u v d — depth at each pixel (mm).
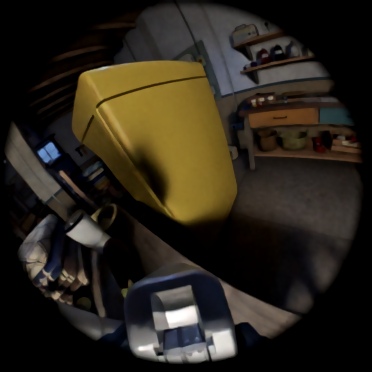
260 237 858
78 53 1215
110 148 510
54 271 243
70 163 3664
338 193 726
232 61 1178
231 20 801
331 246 519
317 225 680
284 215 892
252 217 1025
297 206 885
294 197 961
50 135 3004
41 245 244
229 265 799
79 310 135
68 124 3393
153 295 54
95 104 312
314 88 828
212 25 940
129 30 1392
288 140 1071
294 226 782
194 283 54
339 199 688
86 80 259
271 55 886
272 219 921
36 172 941
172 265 87
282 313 130
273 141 1191
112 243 321
